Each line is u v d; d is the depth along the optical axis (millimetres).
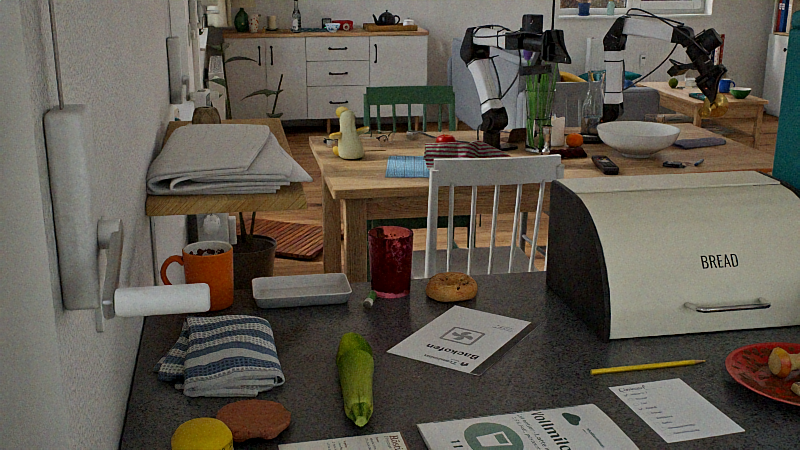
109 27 1219
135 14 1588
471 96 6859
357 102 7438
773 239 1432
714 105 3281
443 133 3716
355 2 7624
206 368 1229
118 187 1228
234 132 1908
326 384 1243
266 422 1105
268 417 1118
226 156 1659
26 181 724
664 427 1133
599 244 1383
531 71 3113
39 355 765
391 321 1451
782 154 1626
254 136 1869
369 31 7342
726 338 1390
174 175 1607
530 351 1345
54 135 751
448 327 1425
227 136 1869
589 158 3286
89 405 908
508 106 5974
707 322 1399
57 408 781
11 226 732
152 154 1786
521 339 1382
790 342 1376
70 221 773
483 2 7811
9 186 723
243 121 2299
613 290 1368
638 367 1284
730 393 1220
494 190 2957
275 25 7389
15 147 715
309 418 1154
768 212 1464
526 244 4754
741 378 1223
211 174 1613
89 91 1014
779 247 1428
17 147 716
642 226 1416
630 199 1467
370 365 1219
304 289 1570
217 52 7541
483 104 3362
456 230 4985
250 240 3893
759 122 6566
